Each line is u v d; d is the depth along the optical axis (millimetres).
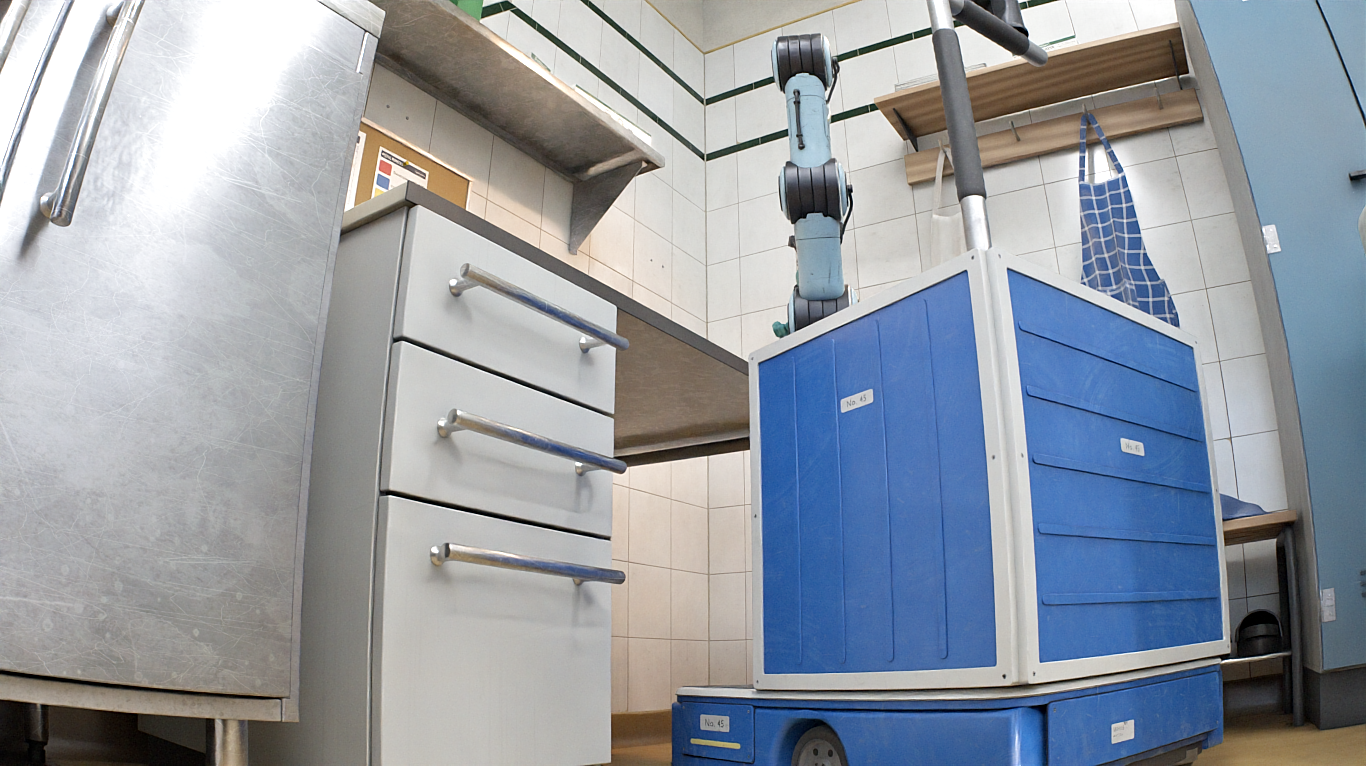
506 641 1028
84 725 1124
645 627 2430
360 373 992
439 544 968
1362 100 1467
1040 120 2492
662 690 2446
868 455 1152
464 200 2068
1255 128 1601
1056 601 948
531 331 1156
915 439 1086
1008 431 977
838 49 2948
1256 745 1308
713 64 3237
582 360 1237
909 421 1099
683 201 2966
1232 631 1897
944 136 2656
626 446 2165
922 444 1075
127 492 603
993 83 2393
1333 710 1311
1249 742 1362
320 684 914
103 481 587
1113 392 1119
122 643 575
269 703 698
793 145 1599
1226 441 2016
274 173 765
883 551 1097
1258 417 1981
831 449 1215
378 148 1854
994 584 943
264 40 763
